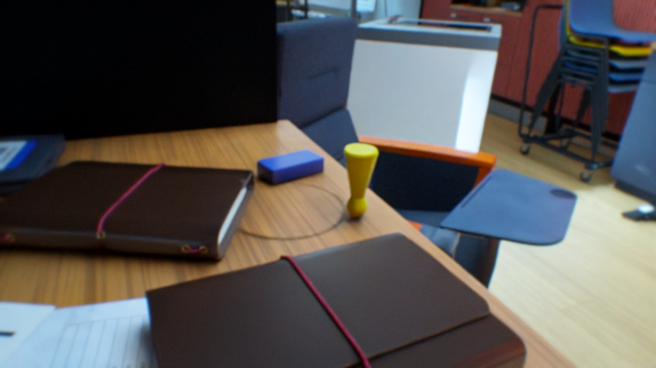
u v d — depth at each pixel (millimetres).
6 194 372
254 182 399
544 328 1613
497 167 3011
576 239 2193
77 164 385
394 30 2075
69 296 264
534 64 3652
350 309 226
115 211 309
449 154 1510
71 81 473
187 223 299
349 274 253
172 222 299
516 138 3596
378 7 5890
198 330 207
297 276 249
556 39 3438
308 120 1330
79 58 467
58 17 446
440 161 1532
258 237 331
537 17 3564
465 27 2223
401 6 5420
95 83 483
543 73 3591
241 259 305
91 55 471
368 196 402
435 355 204
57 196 325
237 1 507
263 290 236
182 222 300
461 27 2214
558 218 1120
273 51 547
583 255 2065
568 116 3437
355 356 198
